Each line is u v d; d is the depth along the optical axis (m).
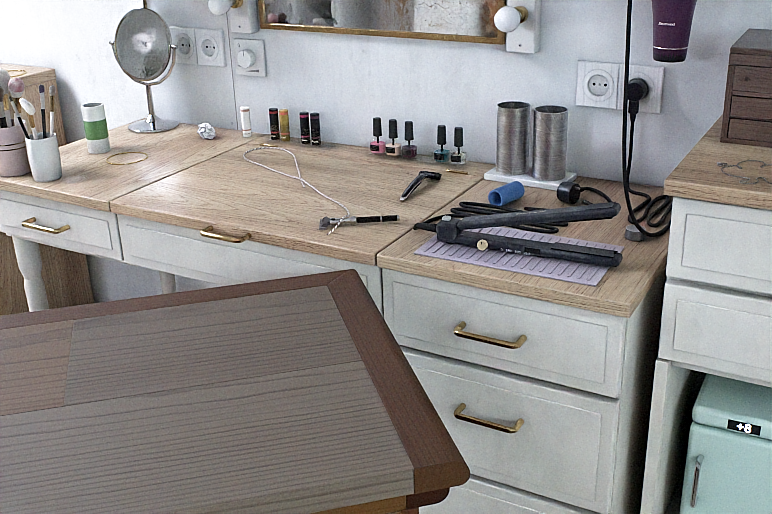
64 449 0.972
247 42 1.972
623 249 1.370
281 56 1.951
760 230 1.142
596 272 1.290
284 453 0.954
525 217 1.326
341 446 0.963
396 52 1.808
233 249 1.546
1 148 1.774
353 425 0.998
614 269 1.305
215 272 1.588
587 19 1.594
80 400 1.063
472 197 1.602
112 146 1.979
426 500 0.969
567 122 1.609
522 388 1.353
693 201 1.174
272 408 1.035
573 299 1.242
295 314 1.250
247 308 1.272
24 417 1.032
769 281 1.161
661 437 1.331
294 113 1.988
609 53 1.596
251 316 1.249
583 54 1.620
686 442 1.555
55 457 0.959
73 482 0.919
